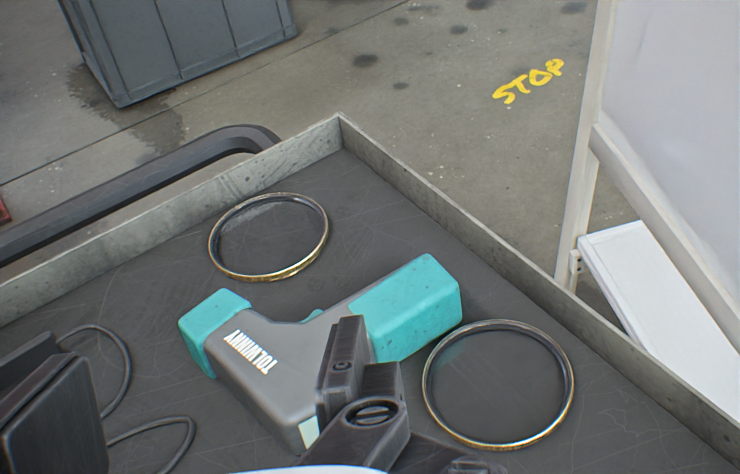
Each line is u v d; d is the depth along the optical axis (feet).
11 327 1.754
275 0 8.063
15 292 1.742
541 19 8.132
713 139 2.626
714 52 2.548
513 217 5.925
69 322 1.747
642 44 2.989
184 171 2.126
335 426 0.439
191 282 1.802
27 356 1.625
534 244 5.688
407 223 1.877
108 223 6.369
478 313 1.645
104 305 1.776
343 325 0.569
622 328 5.038
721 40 2.502
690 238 2.859
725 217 2.625
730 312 2.625
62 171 6.981
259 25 8.101
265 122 7.231
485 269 1.737
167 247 1.901
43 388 0.538
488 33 8.029
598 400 1.458
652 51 2.925
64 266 1.787
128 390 1.588
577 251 3.913
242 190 1.996
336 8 8.794
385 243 1.833
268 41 8.252
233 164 6.796
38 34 9.079
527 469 1.368
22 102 7.958
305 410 1.369
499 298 1.670
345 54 8.009
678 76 2.778
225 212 1.978
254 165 1.983
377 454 0.407
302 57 8.054
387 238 1.845
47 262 1.757
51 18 9.364
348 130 2.061
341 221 1.907
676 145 2.859
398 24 8.368
